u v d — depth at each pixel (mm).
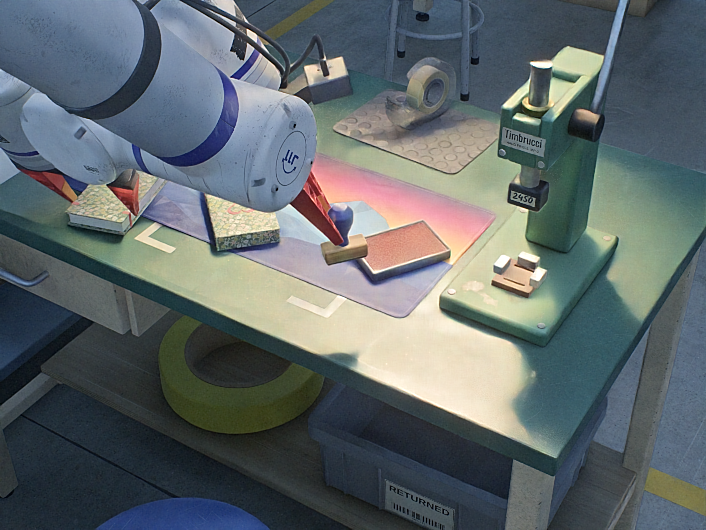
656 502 2038
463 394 1192
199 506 1453
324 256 1222
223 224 1405
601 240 1379
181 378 1921
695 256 1565
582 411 1171
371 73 3368
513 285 1296
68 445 2158
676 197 1489
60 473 2101
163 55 757
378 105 1686
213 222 1408
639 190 1503
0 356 2187
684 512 2019
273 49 1842
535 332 1244
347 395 1804
